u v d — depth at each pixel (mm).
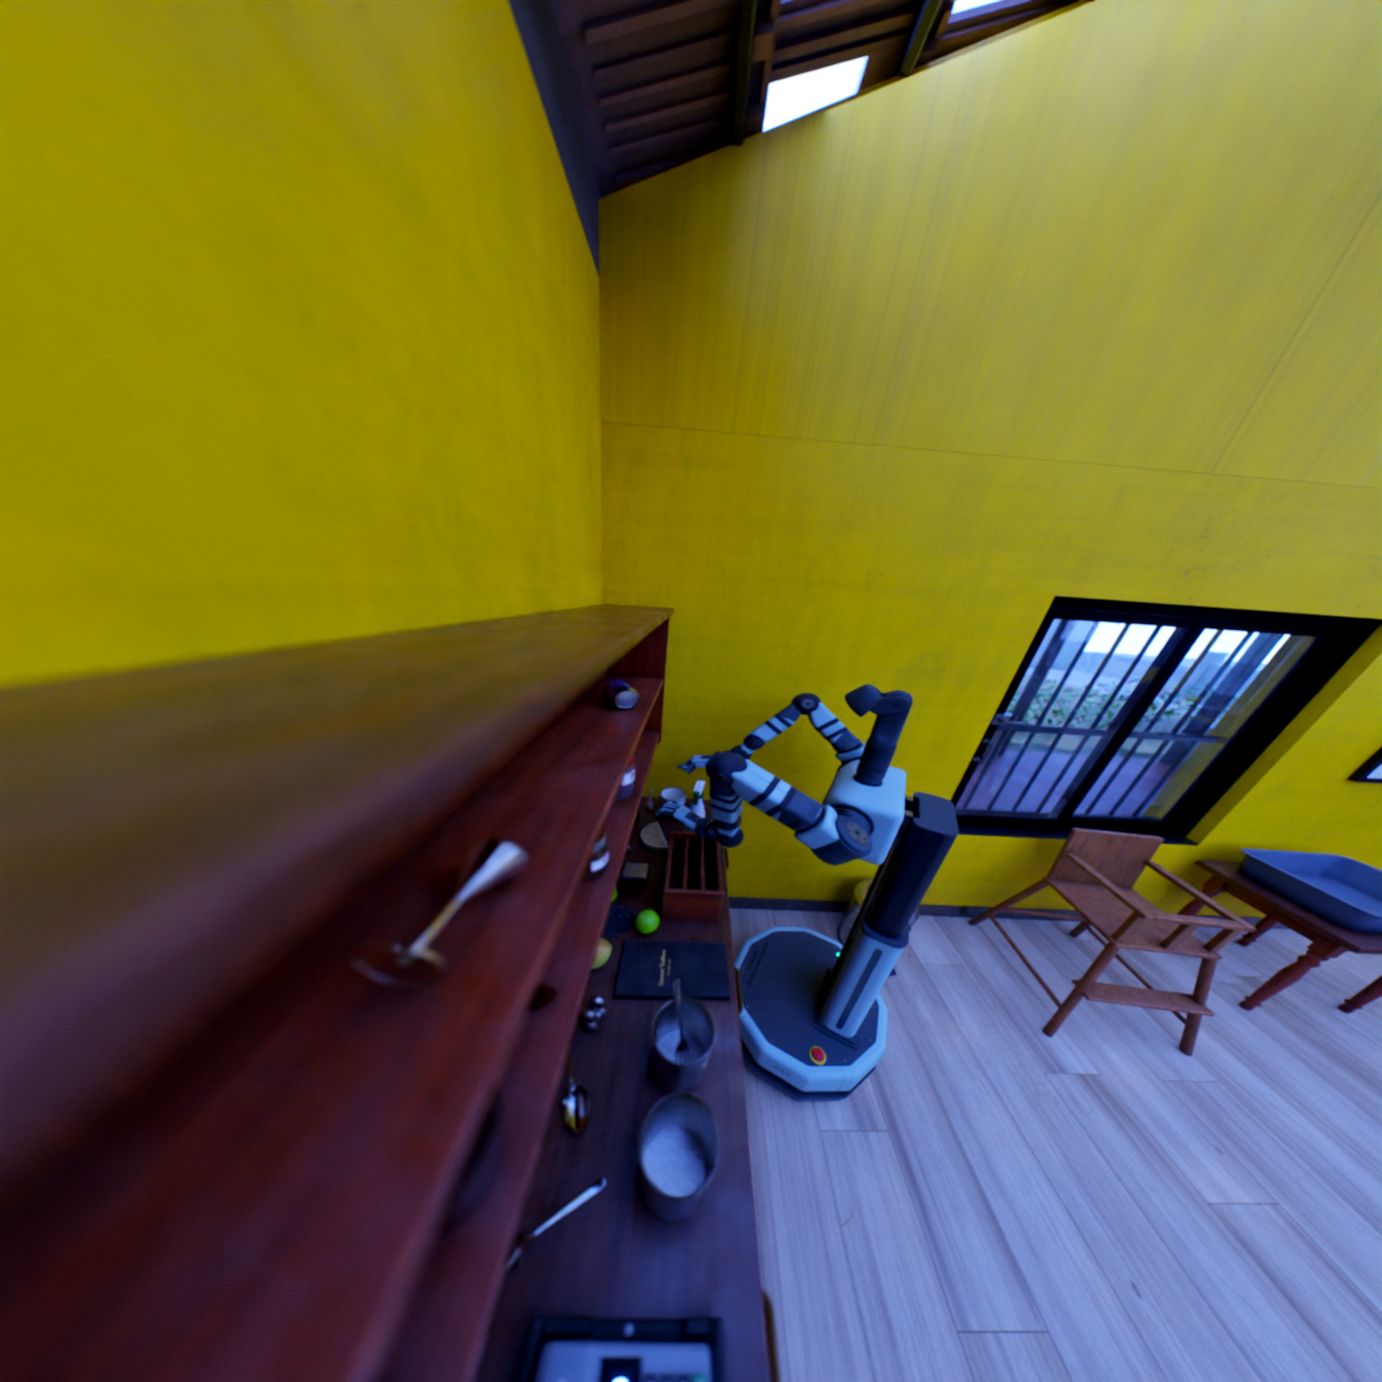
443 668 226
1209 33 710
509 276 510
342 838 86
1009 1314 818
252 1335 138
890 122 754
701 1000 736
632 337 896
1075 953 1706
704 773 1467
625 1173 512
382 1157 182
